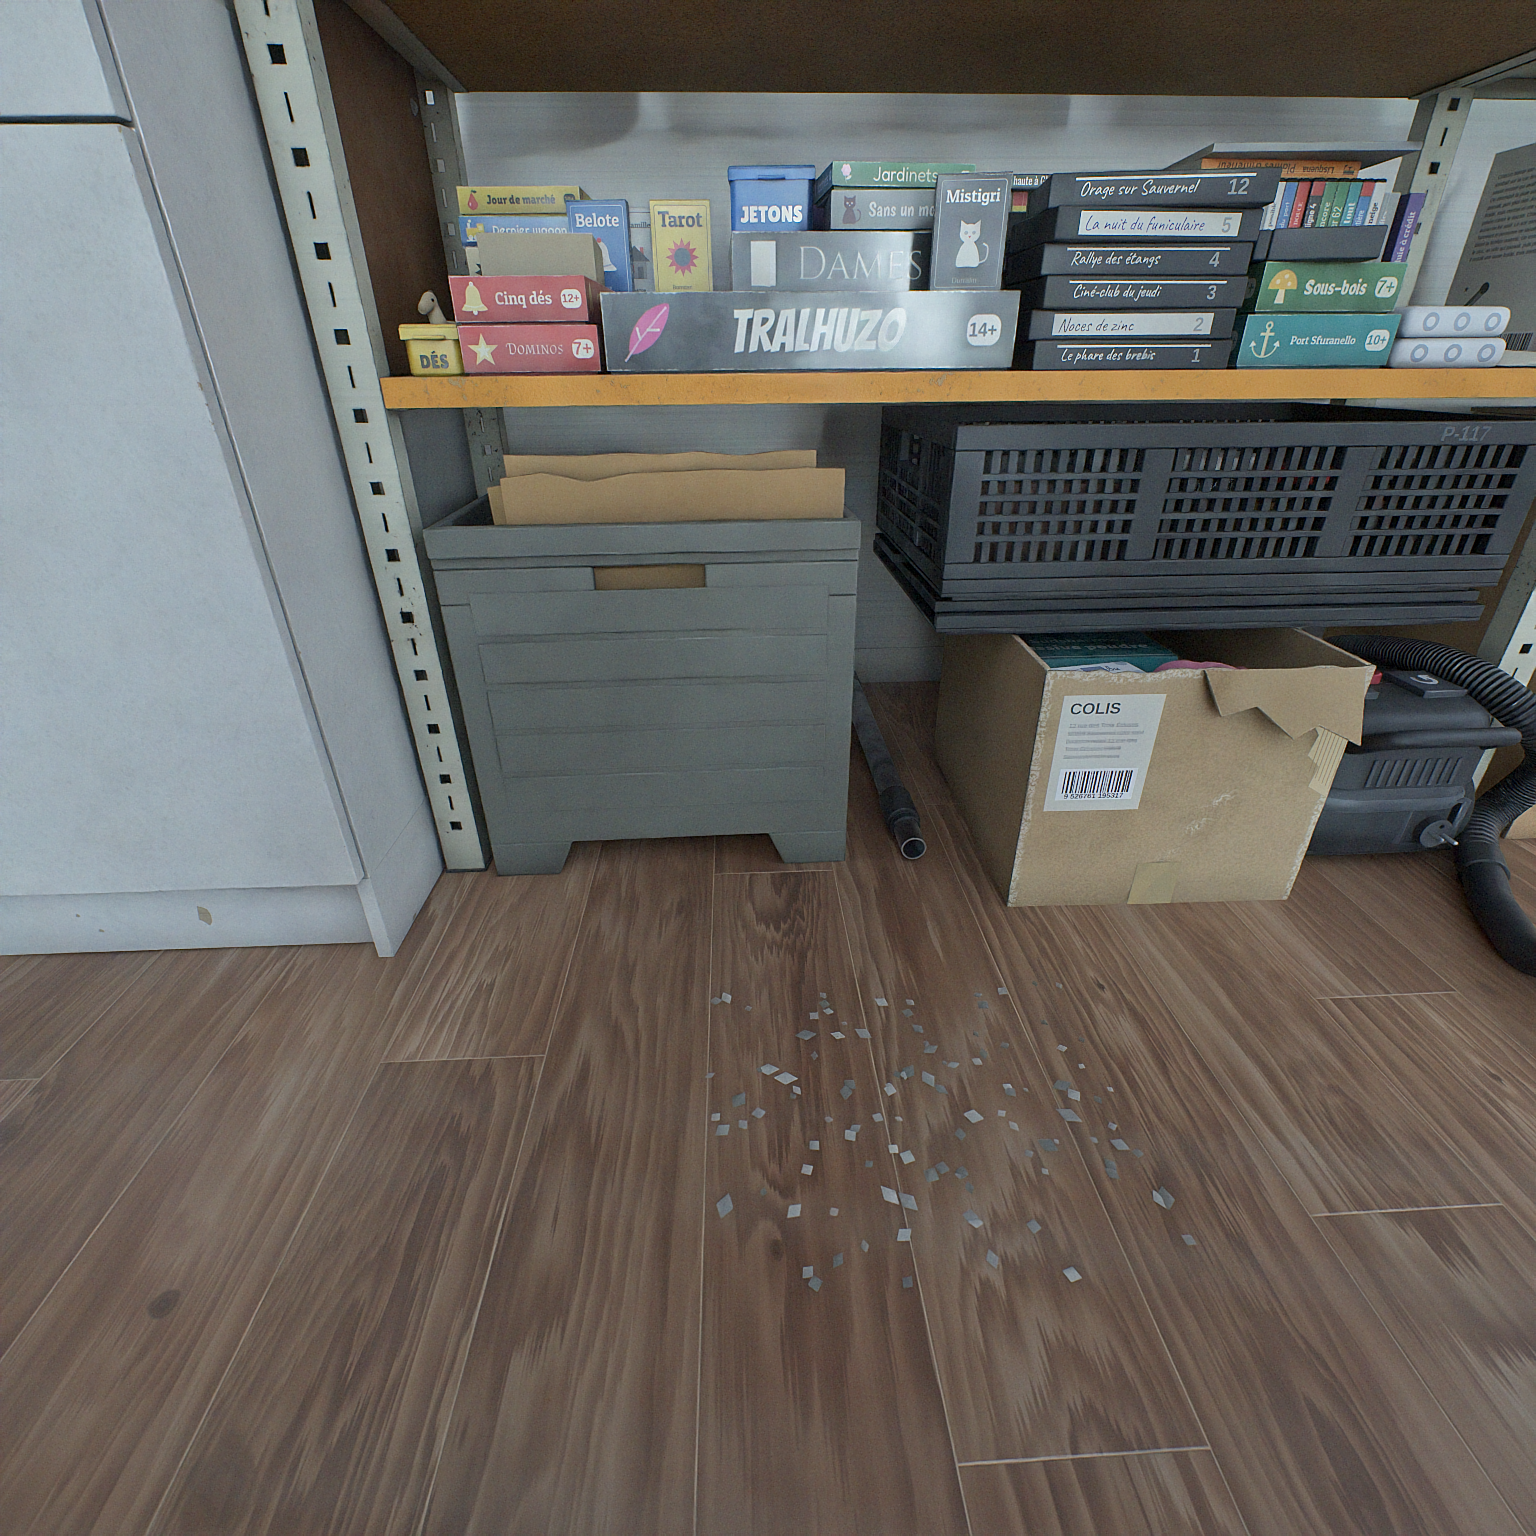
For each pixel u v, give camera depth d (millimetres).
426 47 763
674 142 1075
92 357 518
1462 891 875
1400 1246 525
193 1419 444
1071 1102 631
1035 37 757
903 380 702
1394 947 793
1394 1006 721
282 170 608
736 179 776
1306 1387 453
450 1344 478
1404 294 1010
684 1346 476
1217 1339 476
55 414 533
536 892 889
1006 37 756
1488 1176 569
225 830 694
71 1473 422
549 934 823
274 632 612
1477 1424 436
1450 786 853
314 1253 527
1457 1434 432
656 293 677
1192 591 799
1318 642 801
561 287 670
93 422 537
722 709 832
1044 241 671
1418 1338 475
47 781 663
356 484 719
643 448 1259
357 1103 635
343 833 704
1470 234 1000
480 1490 415
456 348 696
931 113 1074
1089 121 1086
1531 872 906
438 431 955
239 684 631
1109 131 1092
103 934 790
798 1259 522
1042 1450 428
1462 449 749
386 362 698
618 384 692
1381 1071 655
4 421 534
